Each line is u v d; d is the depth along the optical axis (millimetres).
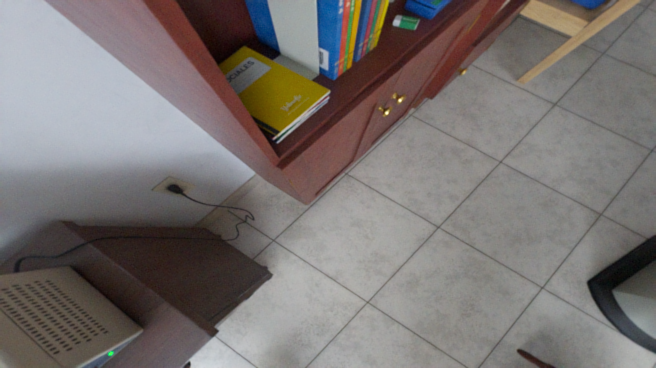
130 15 118
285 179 442
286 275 866
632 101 1029
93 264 341
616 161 963
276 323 828
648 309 733
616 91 1041
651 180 943
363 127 552
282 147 344
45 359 220
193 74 150
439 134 997
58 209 387
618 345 805
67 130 307
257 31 366
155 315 324
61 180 353
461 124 1007
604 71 1066
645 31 1118
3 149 274
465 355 801
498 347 806
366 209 922
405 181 949
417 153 977
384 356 802
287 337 817
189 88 194
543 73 1066
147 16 107
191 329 320
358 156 830
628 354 799
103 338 271
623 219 907
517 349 803
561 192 934
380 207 924
